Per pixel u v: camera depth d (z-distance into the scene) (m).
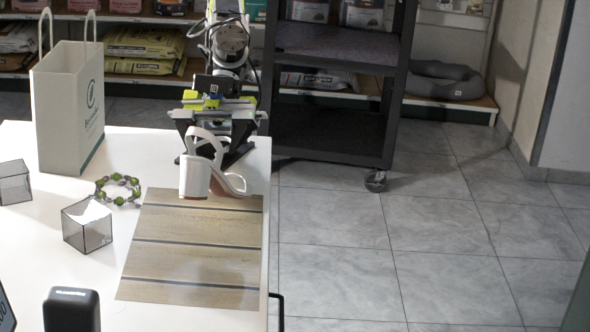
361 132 3.836
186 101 1.448
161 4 4.241
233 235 1.616
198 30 4.684
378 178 3.642
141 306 1.386
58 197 1.699
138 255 1.525
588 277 2.139
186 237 1.596
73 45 1.853
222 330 1.345
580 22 3.472
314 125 3.865
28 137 1.953
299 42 3.551
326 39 3.627
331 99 4.480
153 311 1.376
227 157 1.904
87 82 1.749
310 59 3.368
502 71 4.473
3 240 1.531
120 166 1.847
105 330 1.318
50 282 1.423
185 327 1.344
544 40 3.756
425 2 4.541
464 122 4.531
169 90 4.473
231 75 1.440
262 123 3.559
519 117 4.134
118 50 4.353
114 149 1.923
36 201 1.676
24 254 1.495
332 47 3.525
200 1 4.360
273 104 4.062
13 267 1.453
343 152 3.619
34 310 1.346
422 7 4.560
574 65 3.596
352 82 4.490
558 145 3.840
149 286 1.439
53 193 1.712
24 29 4.406
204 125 1.850
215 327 1.351
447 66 4.664
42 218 1.617
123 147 1.936
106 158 1.878
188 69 4.587
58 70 1.860
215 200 1.736
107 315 1.354
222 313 1.387
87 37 4.715
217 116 1.432
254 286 1.465
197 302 1.409
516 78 4.206
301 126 3.841
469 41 4.664
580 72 3.614
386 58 3.455
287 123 3.860
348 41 3.629
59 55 1.852
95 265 1.484
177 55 4.379
